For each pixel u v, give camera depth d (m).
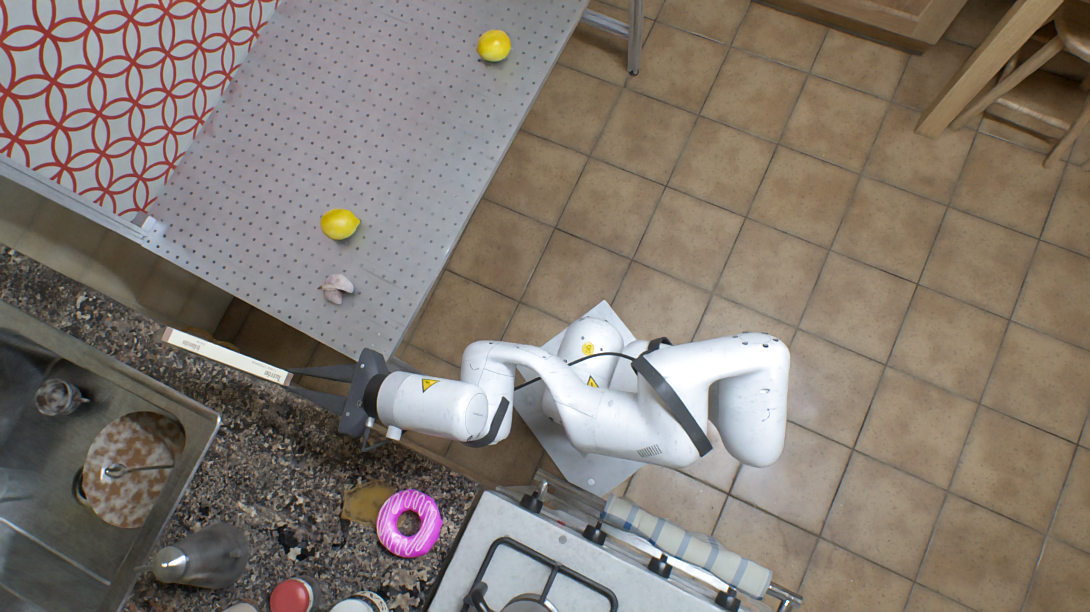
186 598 1.218
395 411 0.962
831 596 1.923
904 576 1.915
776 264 2.137
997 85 1.974
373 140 1.506
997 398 1.985
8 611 1.246
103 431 1.461
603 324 1.150
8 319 1.371
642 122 2.285
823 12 2.243
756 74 2.277
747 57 2.294
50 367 1.527
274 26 1.597
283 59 1.575
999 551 1.902
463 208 1.449
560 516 1.332
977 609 1.877
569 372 0.971
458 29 1.542
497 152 1.468
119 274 1.821
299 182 1.504
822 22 2.282
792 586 1.939
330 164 1.505
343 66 1.554
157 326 1.335
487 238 2.258
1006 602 1.873
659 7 2.368
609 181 2.254
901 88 2.214
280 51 1.587
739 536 1.982
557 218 2.246
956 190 2.125
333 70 1.555
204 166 1.538
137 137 1.418
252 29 1.569
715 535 1.989
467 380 0.999
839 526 1.959
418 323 2.223
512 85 1.498
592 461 2.059
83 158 1.328
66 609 1.272
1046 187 2.097
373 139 1.507
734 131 2.244
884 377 2.031
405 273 1.433
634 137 2.277
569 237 2.228
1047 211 2.082
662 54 2.330
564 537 1.178
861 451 1.995
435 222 1.450
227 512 1.243
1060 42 1.771
